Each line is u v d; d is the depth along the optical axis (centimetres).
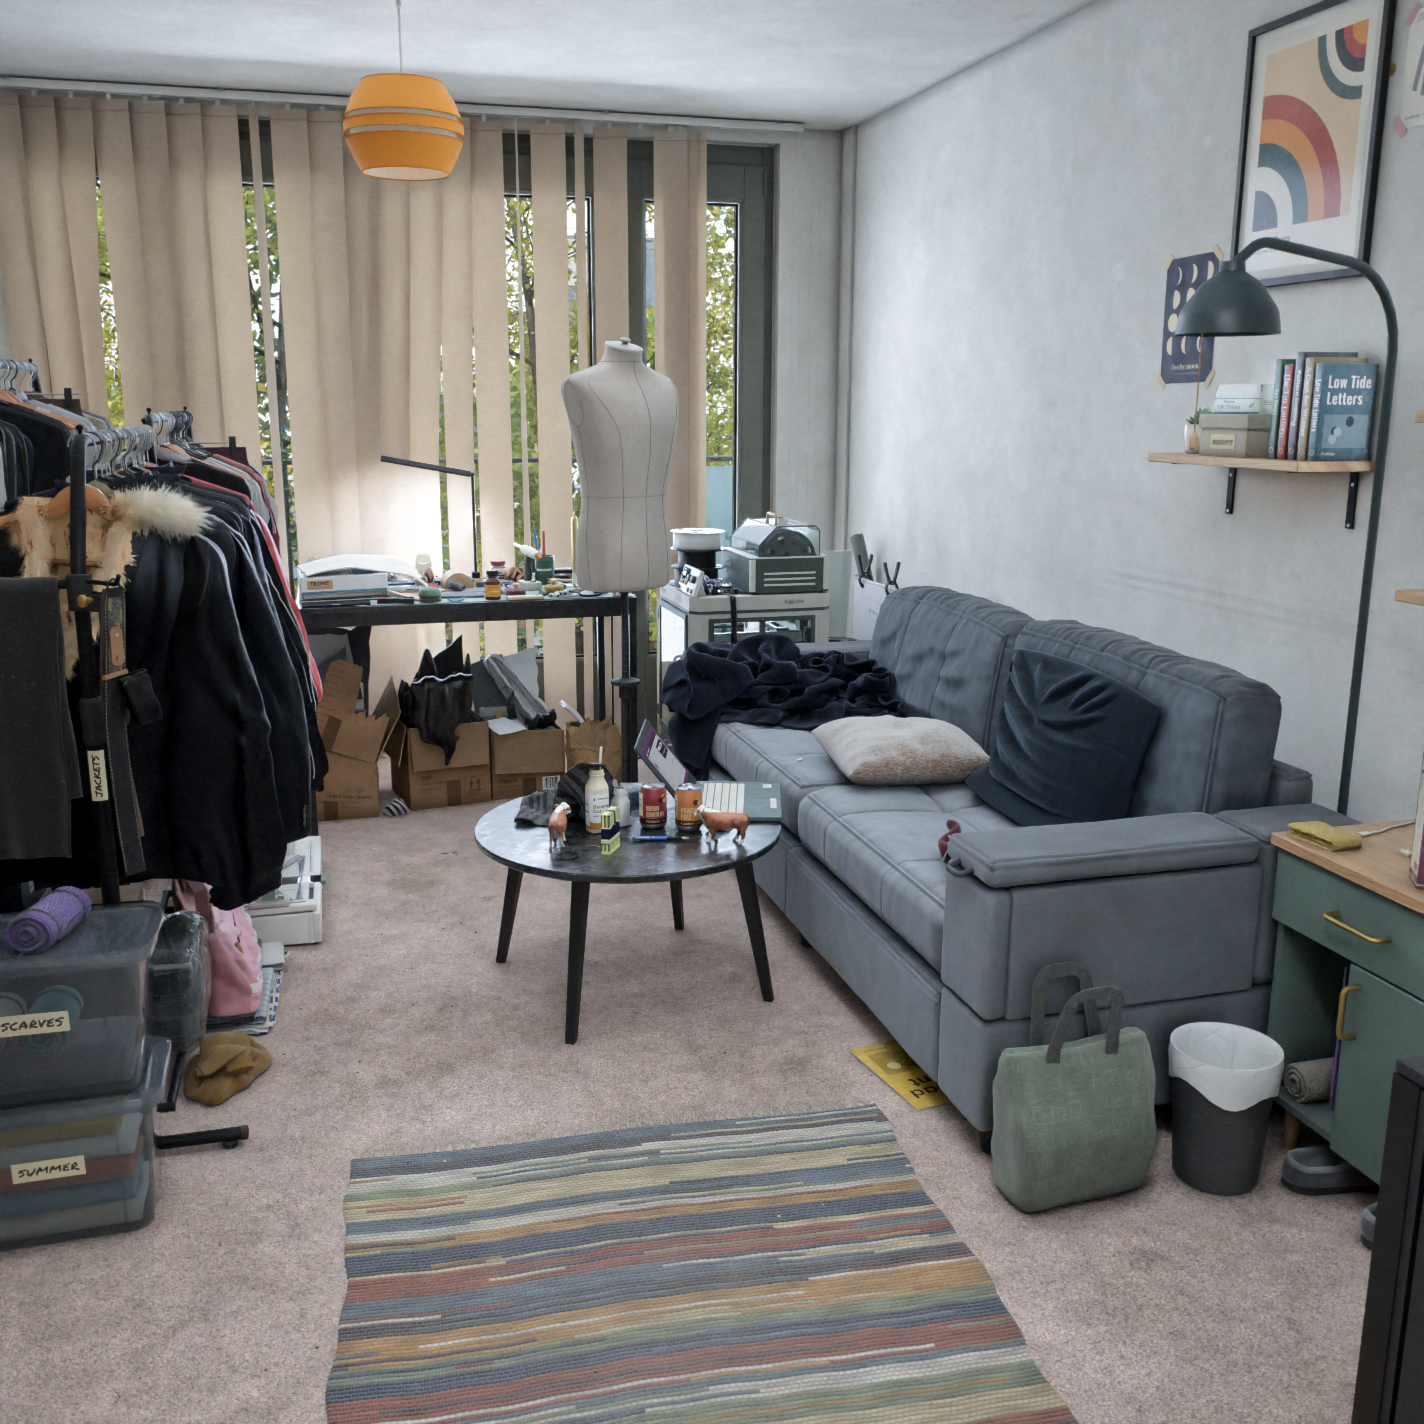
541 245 504.4
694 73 440.8
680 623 482.1
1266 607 308.6
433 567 518.7
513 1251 226.4
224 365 484.4
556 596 447.8
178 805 255.6
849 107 490.9
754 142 527.9
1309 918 241.4
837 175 537.9
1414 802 269.1
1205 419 299.7
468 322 500.5
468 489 513.9
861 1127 265.5
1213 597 327.1
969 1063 250.2
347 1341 204.7
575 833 317.7
